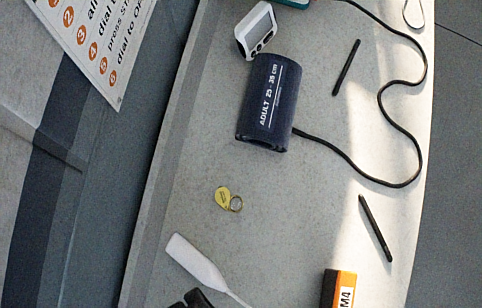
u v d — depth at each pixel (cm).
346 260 59.7
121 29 37.0
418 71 66.7
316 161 63.7
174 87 56.9
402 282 58.3
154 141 58.0
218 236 61.6
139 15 40.5
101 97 37.2
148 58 48.1
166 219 62.5
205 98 66.9
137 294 54.2
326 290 54.6
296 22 69.7
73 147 33.4
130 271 51.0
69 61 29.6
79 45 29.7
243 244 61.1
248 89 62.9
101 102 37.4
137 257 51.5
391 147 63.6
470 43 161.2
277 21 69.9
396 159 63.1
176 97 56.5
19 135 24.8
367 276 58.9
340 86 66.5
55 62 27.5
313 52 68.2
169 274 60.4
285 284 59.4
